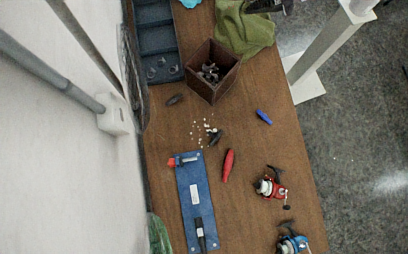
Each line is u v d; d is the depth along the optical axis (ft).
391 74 5.902
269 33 2.846
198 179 2.561
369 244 4.992
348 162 5.406
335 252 4.970
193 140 2.679
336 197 5.235
